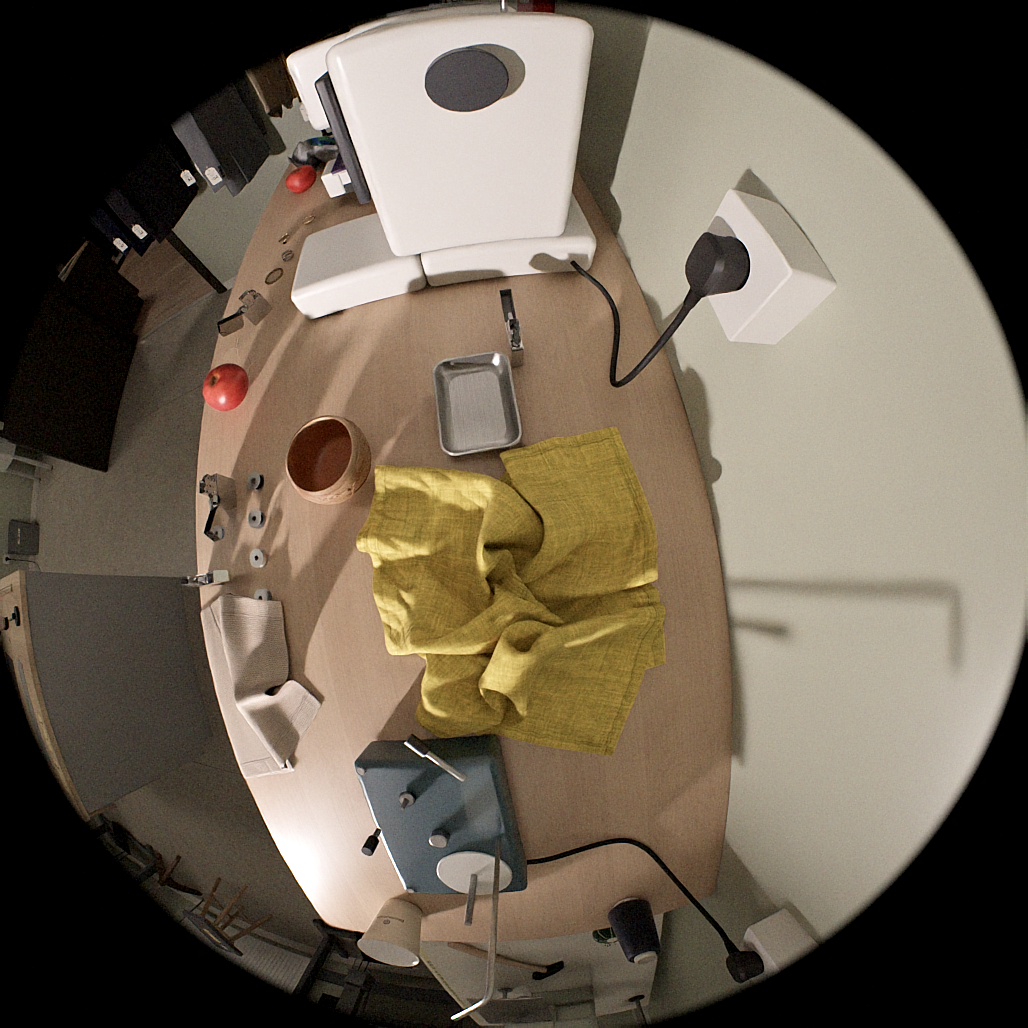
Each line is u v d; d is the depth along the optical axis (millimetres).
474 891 218
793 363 189
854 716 149
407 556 336
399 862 248
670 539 346
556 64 109
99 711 549
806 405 188
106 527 1249
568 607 336
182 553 1235
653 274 343
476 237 308
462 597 328
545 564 307
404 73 104
